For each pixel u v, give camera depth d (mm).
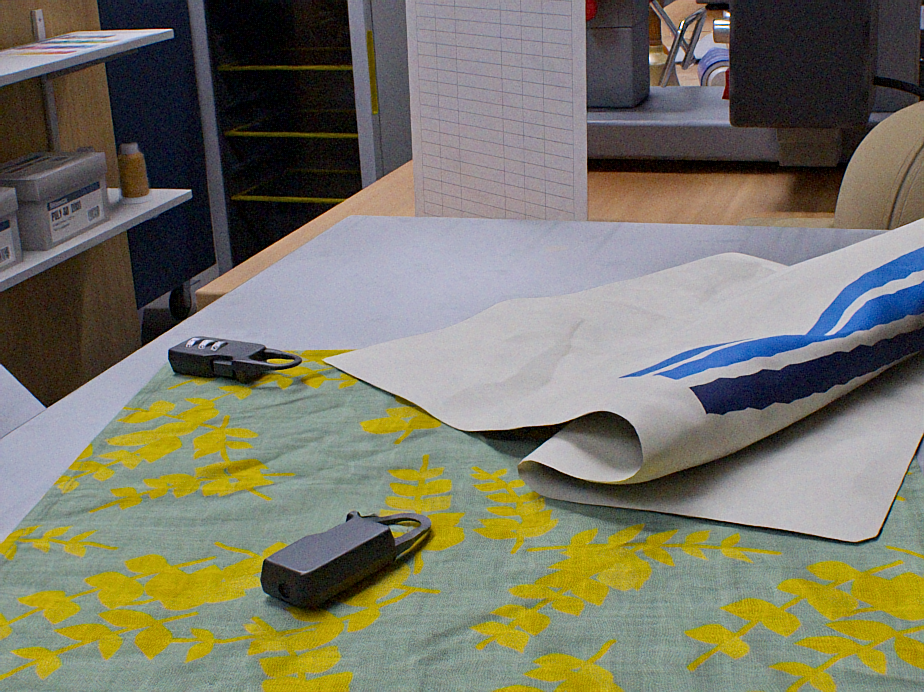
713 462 519
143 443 575
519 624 425
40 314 3018
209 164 3731
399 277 781
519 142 1077
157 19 3439
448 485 521
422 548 473
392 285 767
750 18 1138
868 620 415
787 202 1218
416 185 1198
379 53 3537
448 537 480
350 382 628
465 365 626
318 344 682
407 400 603
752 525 477
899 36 1284
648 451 474
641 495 498
